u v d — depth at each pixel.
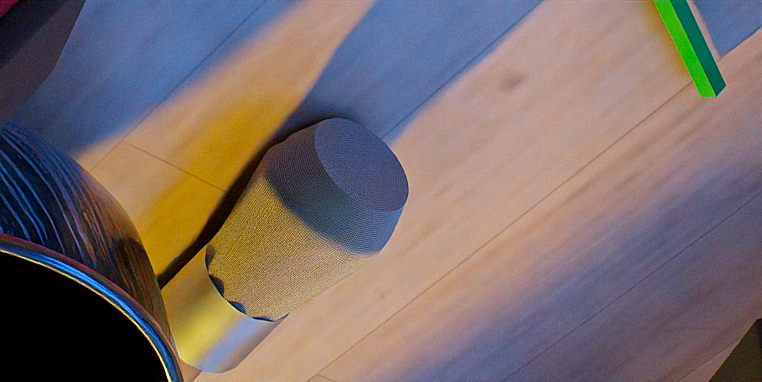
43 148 0.299
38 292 0.352
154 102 0.341
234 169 0.360
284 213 0.333
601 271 0.409
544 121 0.364
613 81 0.357
